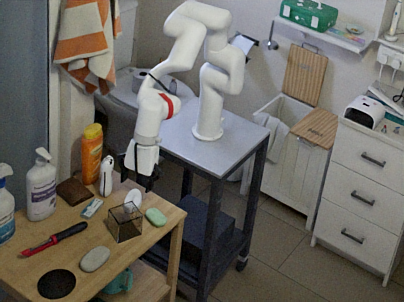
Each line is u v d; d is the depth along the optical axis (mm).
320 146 2965
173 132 2438
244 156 2397
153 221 1952
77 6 1824
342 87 3208
